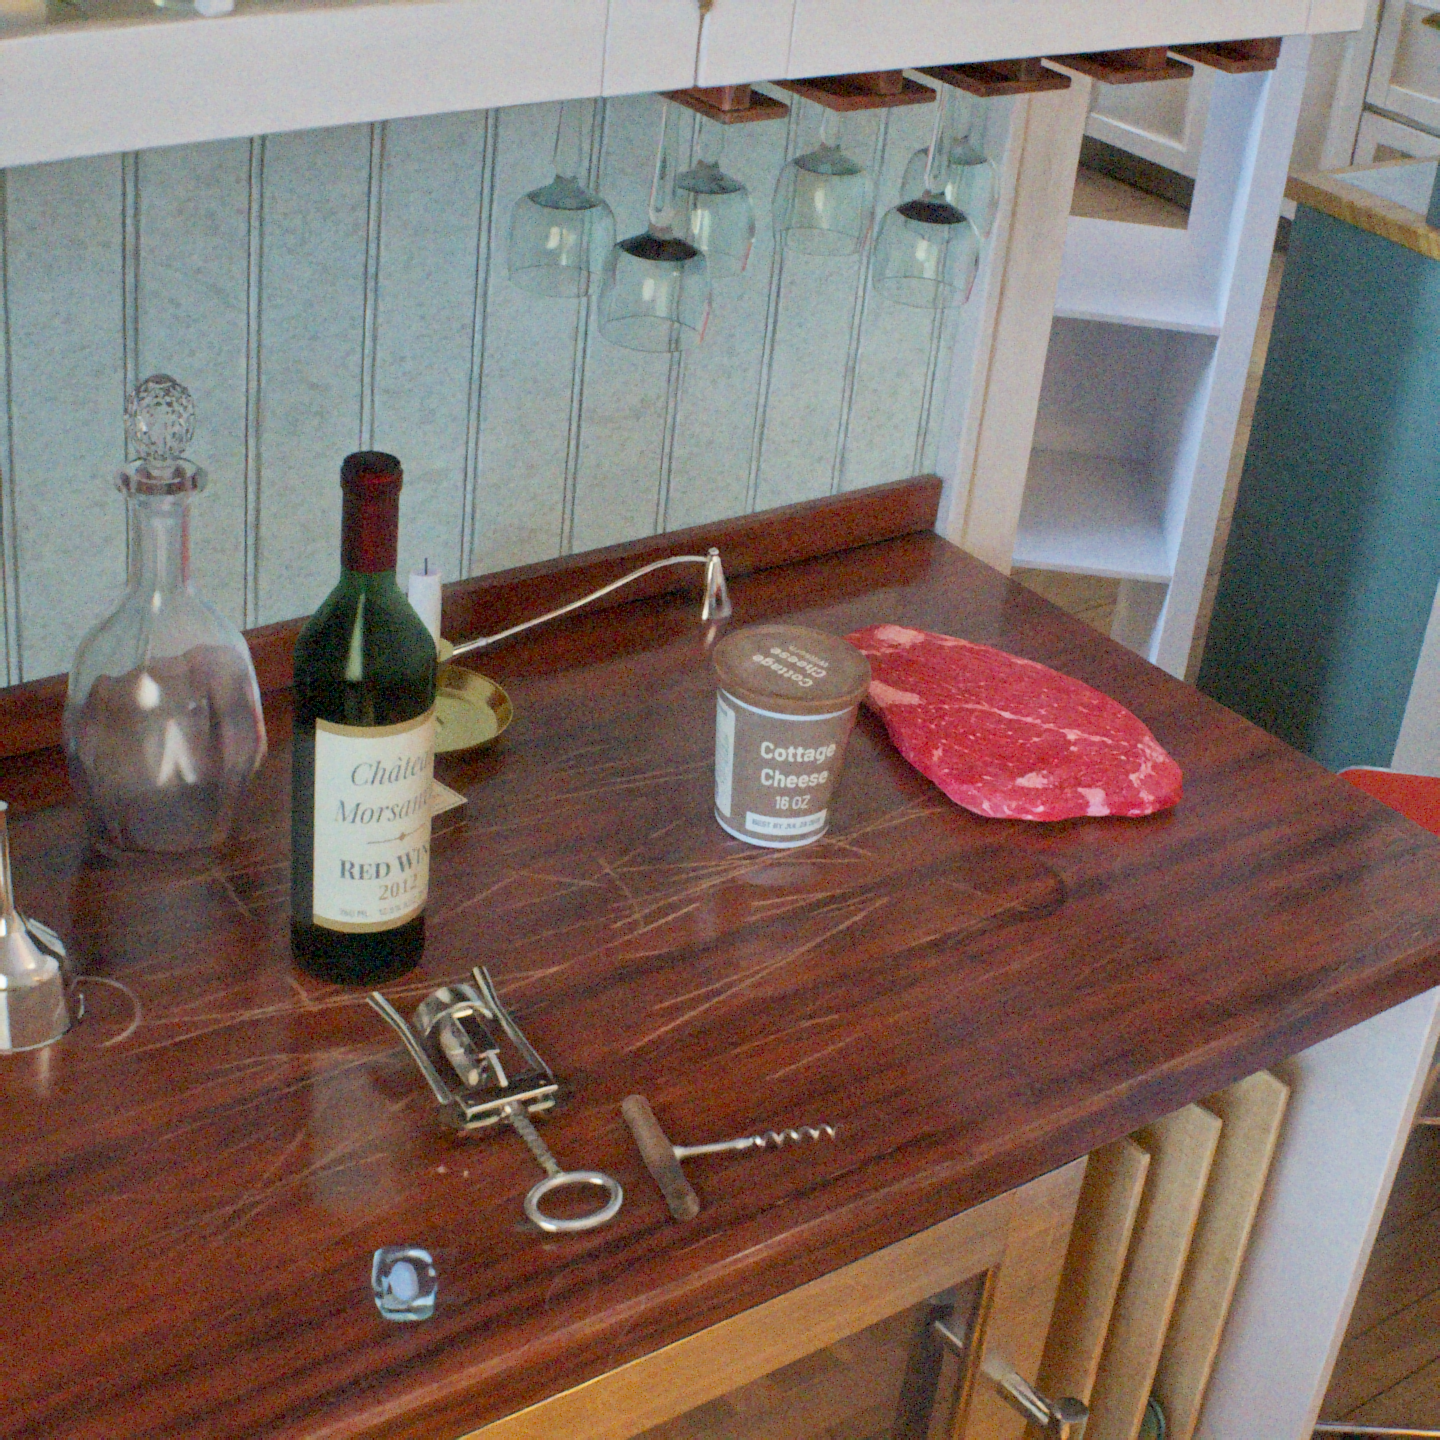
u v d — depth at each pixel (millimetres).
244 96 1059
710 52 1204
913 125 1762
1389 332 3053
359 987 1348
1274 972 1450
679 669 1705
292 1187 1199
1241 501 3322
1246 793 1633
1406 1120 1675
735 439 1797
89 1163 1197
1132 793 1583
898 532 1924
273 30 1053
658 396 1732
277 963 1359
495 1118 1237
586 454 1716
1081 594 3993
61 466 1464
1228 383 3035
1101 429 3478
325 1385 1085
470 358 1616
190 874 1426
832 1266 1239
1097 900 1500
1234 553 3354
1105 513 3322
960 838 1548
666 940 1418
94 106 1017
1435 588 3091
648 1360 1198
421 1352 1109
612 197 1627
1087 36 1358
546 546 1732
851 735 1648
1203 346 3115
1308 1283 1776
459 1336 1121
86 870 1418
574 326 1658
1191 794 1625
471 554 1699
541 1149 1222
